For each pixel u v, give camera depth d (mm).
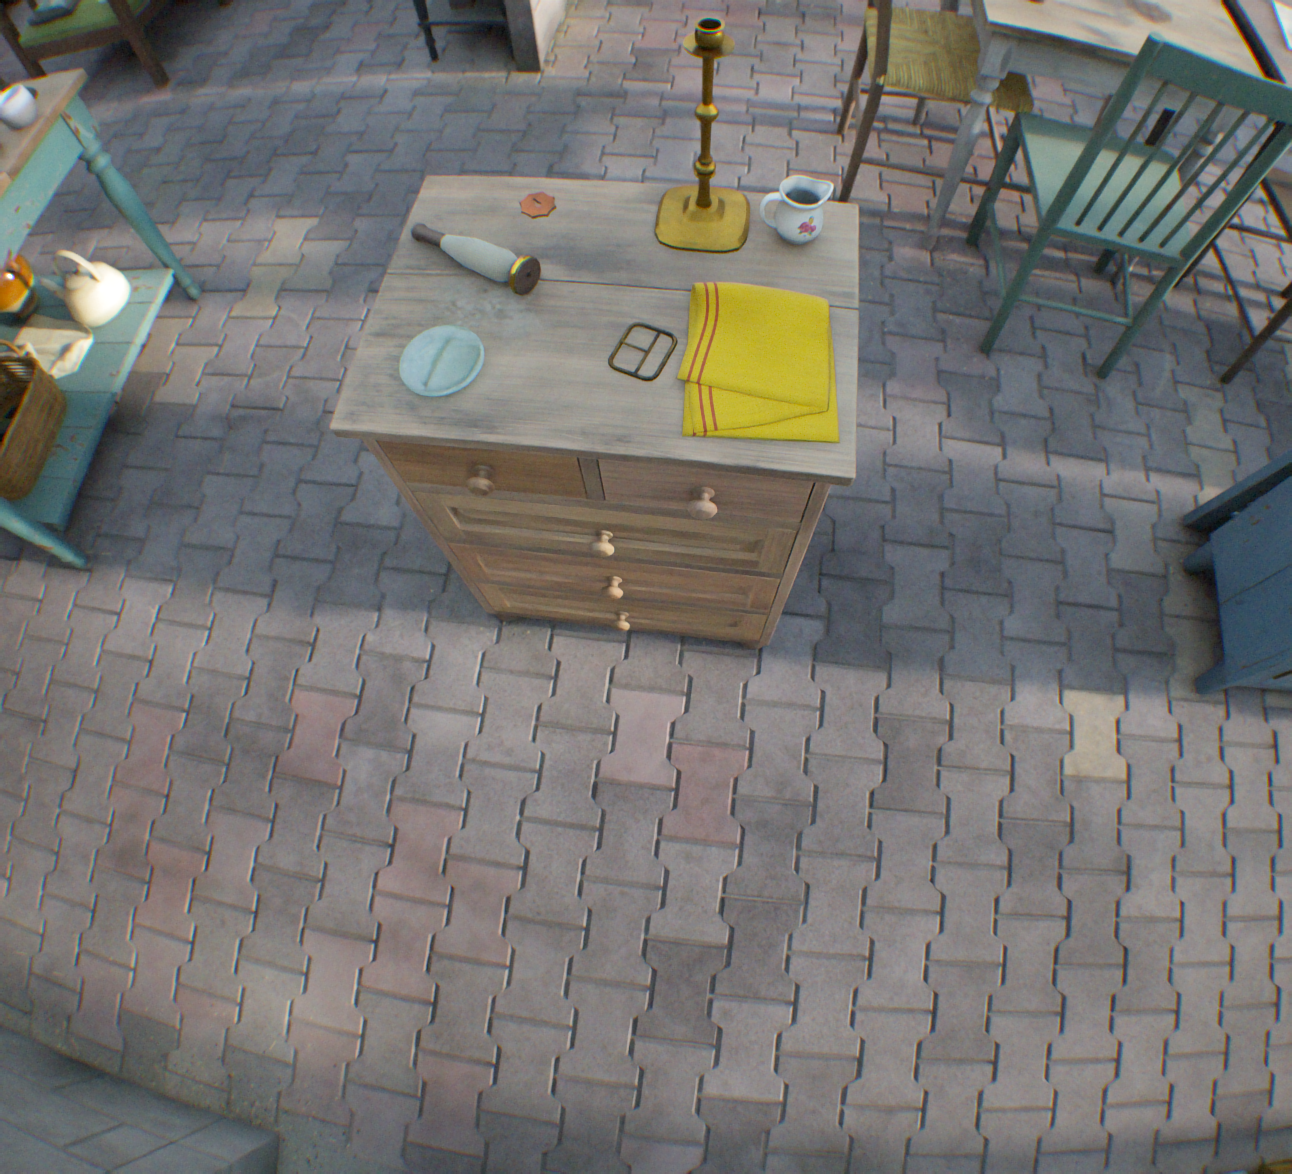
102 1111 1125
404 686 1626
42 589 1705
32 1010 1352
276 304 2000
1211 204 2172
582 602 1476
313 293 2009
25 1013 1348
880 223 2091
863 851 1506
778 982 1419
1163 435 1847
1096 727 1586
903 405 1867
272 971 1413
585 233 981
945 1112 1320
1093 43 1322
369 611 1687
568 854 1507
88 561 1725
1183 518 1756
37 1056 1244
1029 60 1430
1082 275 2032
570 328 925
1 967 1376
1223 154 2276
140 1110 1190
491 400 890
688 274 955
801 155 2183
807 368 893
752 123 2245
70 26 2120
